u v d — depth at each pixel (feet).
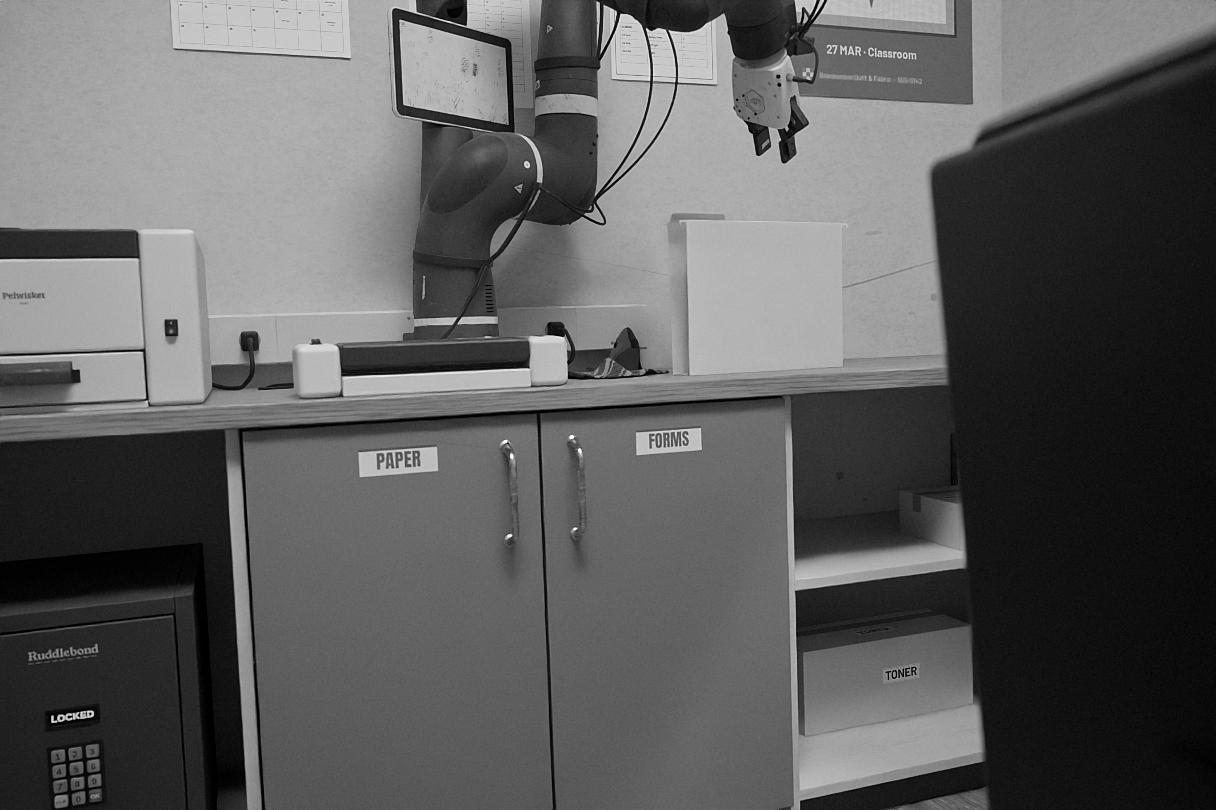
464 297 5.209
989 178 1.554
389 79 5.716
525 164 5.134
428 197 5.125
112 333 3.984
